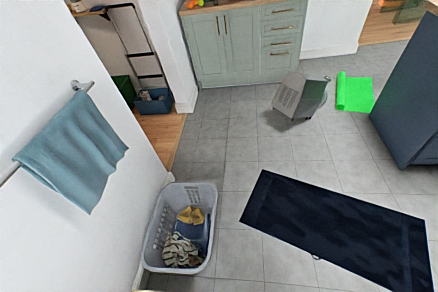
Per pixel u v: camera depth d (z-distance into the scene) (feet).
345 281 3.977
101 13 6.449
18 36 2.237
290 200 5.128
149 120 8.071
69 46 2.799
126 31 7.274
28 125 2.275
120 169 3.716
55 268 2.542
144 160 4.517
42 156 2.094
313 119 6.830
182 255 4.514
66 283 2.682
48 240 2.459
